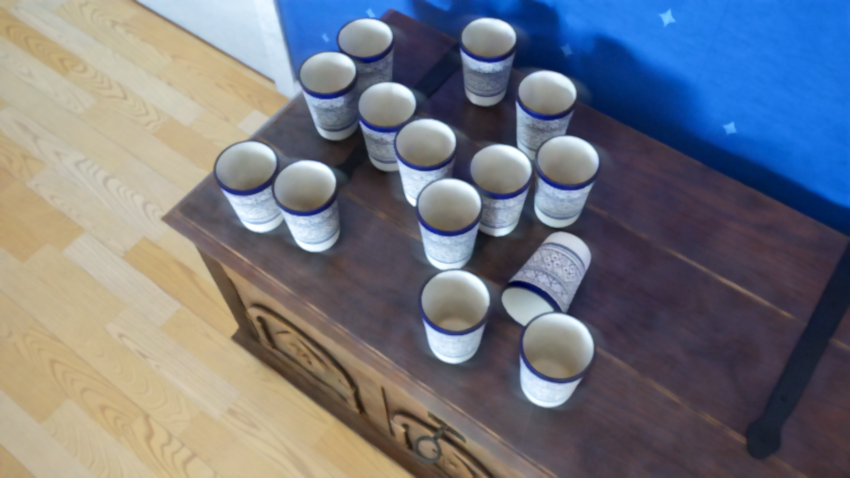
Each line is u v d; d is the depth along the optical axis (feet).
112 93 6.068
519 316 3.102
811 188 3.462
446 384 2.976
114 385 4.762
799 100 3.169
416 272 3.244
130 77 6.156
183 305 5.048
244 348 4.535
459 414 2.916
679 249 3.274
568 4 3.575
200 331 4.945
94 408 4.686
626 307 3.135
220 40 6.133
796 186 3.508
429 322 2.721
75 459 4.521
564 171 3.319
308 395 4.362
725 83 3.341
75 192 5.560
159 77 6.148
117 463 4.503
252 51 5.924
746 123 3.426
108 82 6.133
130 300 5.077
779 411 2.879
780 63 3.099
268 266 3.277
